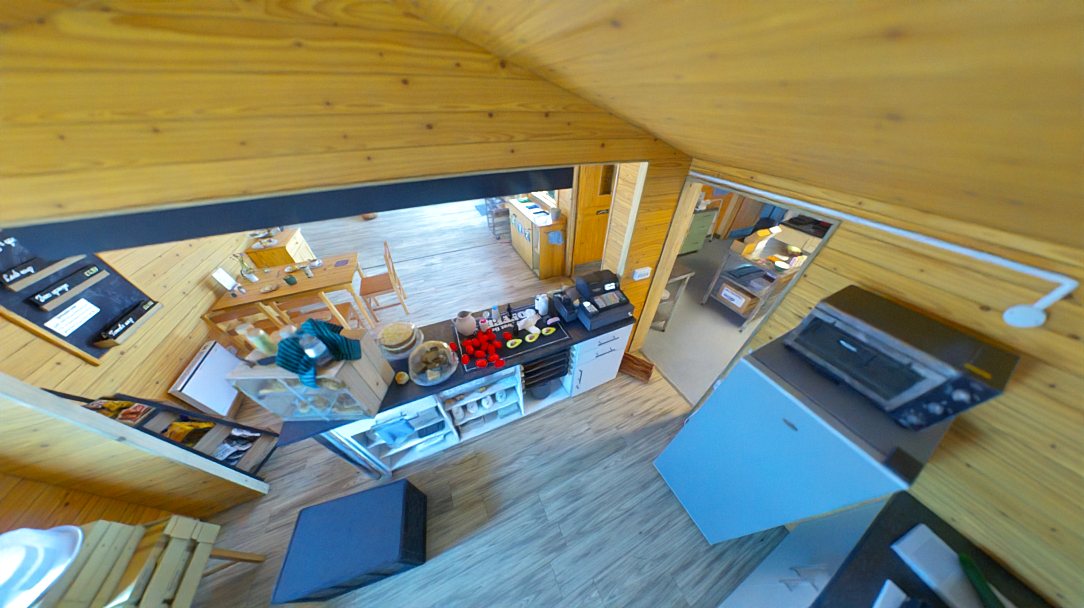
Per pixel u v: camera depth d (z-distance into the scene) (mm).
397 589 1421
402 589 1422
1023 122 332
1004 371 686
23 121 575
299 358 1068
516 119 1065
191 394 1814
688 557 1554
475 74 917
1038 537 801
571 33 578
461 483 1863
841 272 1112
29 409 901
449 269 4218
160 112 662
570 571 1504
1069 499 735
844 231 1068
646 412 2333
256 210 936
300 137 817
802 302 1280
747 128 768
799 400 920
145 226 827
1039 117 313
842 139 596
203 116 700
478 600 1400
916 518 1001
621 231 2601
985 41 252
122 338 1504
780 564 1267
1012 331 763
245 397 2337
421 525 1603
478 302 3551
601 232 3827
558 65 815
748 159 1128
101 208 711
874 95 403
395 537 1302
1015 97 300
